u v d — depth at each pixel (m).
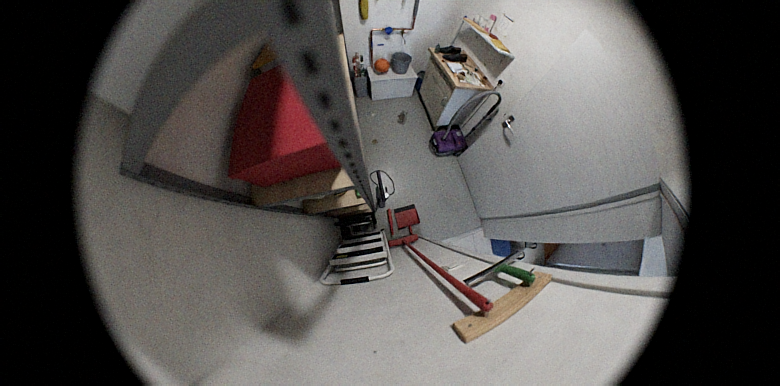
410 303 0.402
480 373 0.077
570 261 0.994
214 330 0.088
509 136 0.962
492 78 1.053
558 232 0.602
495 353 0.103
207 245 0.190
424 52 1.604
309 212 0.807
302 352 0.183
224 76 0.246
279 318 0.320
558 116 0.455
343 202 0.823
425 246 1.164
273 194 0.401
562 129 0.457
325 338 0.253
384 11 0.968
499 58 0.818
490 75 1.059
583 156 0.342
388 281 0.635
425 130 1.986
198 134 0.192
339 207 0.817
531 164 0.811
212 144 0.250
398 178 1.837
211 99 0.218
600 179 0.230
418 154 1.907
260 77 0.332
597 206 0.261
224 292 0.183
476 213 1.757
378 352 0.200
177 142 0.124
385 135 1.955
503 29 0.592
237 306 0.200
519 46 0.564
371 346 0.223
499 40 0.656
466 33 1.034
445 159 1.902
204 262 0.162
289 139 0.278
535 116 0.642
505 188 1.172
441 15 0.997
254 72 0.412
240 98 0.358
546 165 0.667
